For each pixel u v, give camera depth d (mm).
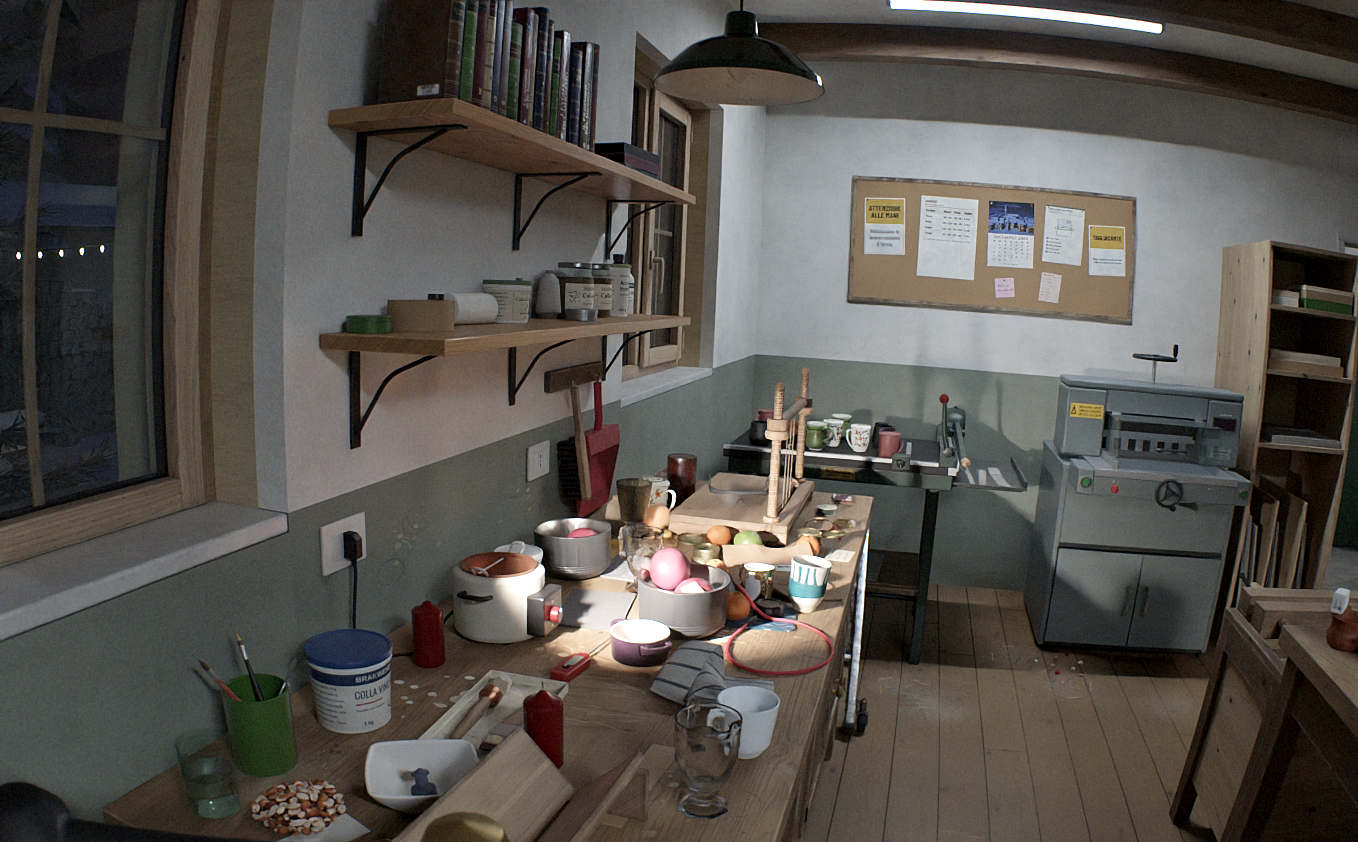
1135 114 4013
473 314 1589
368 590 1442
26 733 744
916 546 4656
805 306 4643
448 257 1615
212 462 1250
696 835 960
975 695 3272
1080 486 3356
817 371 4674
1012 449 4448
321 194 1230
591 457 2389
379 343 1233
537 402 2071
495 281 1676
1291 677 1547
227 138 1173
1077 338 4276
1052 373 4337
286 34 1123
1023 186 4228
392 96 1199
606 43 2267
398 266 1456
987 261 4341
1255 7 2418
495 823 453
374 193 1301
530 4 1807
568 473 2204
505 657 1441
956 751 2831
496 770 943
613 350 2555
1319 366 3311
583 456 2192
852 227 4500
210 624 1066
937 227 4386
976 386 4457
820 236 4570
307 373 1247
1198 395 3432
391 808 941
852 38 3746
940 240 4391
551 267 2078
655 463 3070
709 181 3688
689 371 3610
